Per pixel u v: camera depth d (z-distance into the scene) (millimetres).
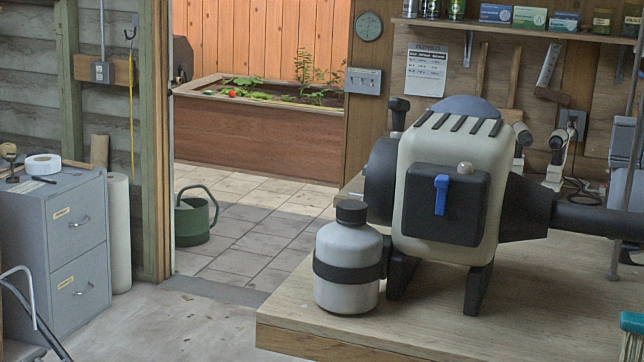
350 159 3475
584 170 3118
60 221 3295
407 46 3235
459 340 941
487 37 3117
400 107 1046
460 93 3217
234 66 6842
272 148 5882
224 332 3589
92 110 3973
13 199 3196
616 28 2958
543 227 984
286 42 6618
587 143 3103
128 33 3778
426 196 932
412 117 3314
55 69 3979
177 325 3629
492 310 1022
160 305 3809
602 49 2986
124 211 3795
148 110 3758
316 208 5250
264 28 6649
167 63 3771
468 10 3123
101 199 3568
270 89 6686
